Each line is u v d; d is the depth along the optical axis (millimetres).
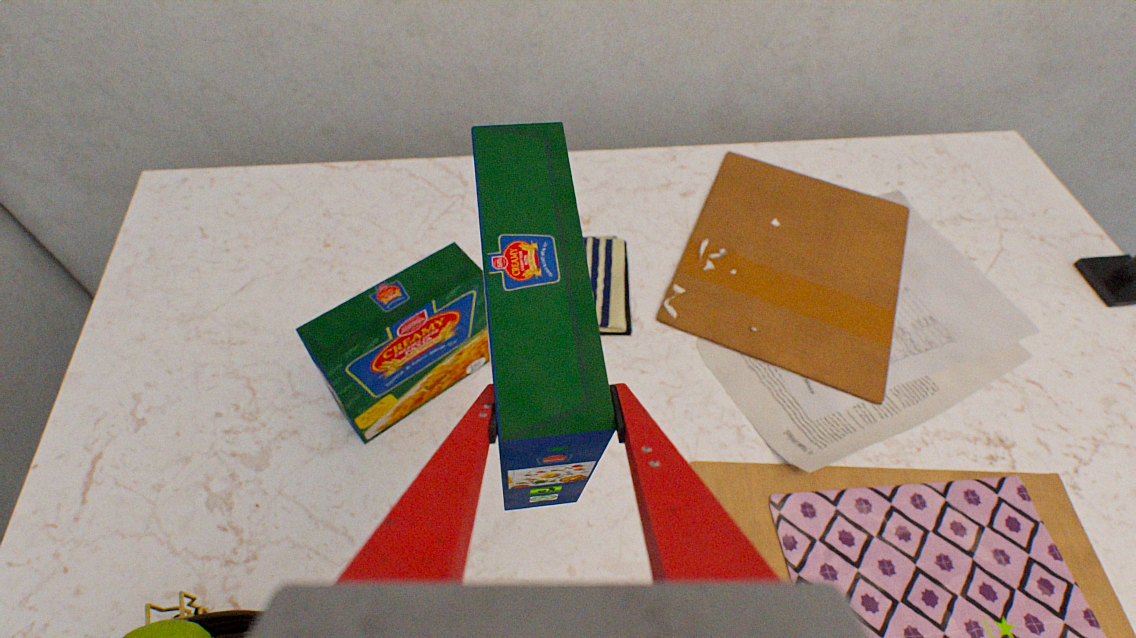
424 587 79
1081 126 921
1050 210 688
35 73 704
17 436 875
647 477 147
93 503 449
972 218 674
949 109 870
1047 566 455
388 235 616
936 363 558
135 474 463
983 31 770
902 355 561
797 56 775
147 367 516
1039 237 662
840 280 605
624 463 488
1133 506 489
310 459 477
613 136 856
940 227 663
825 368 544
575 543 450
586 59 752
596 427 182
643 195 669
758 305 581
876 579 444
